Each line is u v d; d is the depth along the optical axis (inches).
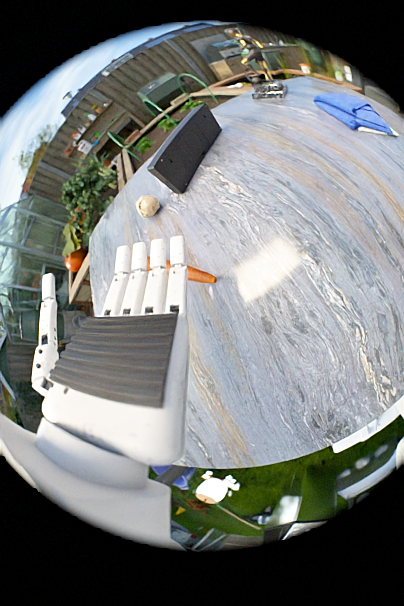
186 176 10.28
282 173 7.32
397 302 3.60
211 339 8.20
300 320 6.19
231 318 7.84
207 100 28.89
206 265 9.00
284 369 6.14
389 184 3.51
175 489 33.04
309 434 4.55
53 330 3.47
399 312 3.46
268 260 7.31
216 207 9.26
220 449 6.58
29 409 45.41
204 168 10.42
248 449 5.83
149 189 13.71
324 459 15.78
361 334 4.56
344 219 5.46
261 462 5.15
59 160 59.57
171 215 11.19
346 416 3.84
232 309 7.88
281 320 6.63
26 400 47.87
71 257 36.50
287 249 6.90
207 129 9.20
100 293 15.44
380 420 6.78
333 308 5.49
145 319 3.55
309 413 4.96
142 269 5.54
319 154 6.07
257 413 6.24
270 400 6.11
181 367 2.78
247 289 7.65
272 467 21.21
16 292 85.04
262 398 6.32
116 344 2.83
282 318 6.62
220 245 8.74
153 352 2.61
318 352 5.52
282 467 20.84
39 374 1.99
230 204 8.79
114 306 4.57
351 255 5.23
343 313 5.21
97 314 15.34
